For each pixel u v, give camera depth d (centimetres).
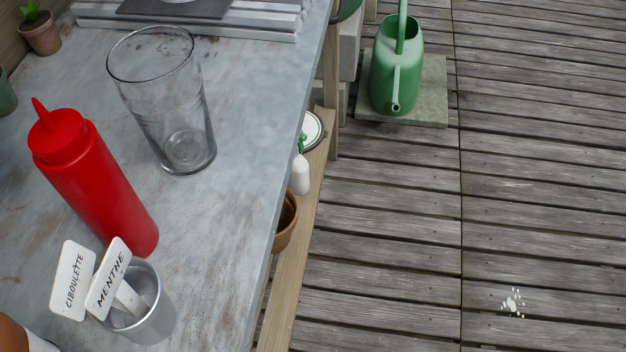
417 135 162.9
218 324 39.8
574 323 119.1
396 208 145.0
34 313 41.2
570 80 176.0
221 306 40.8
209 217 46.8
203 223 46.4
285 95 57.0
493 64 184.9
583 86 173.4
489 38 194.9
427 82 174.1
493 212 141.2
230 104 56.7
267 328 98.2
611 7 207.1
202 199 48.2
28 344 23.5
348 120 169.5
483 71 181.7
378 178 152.6
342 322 124.1
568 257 129.3
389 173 153.7
